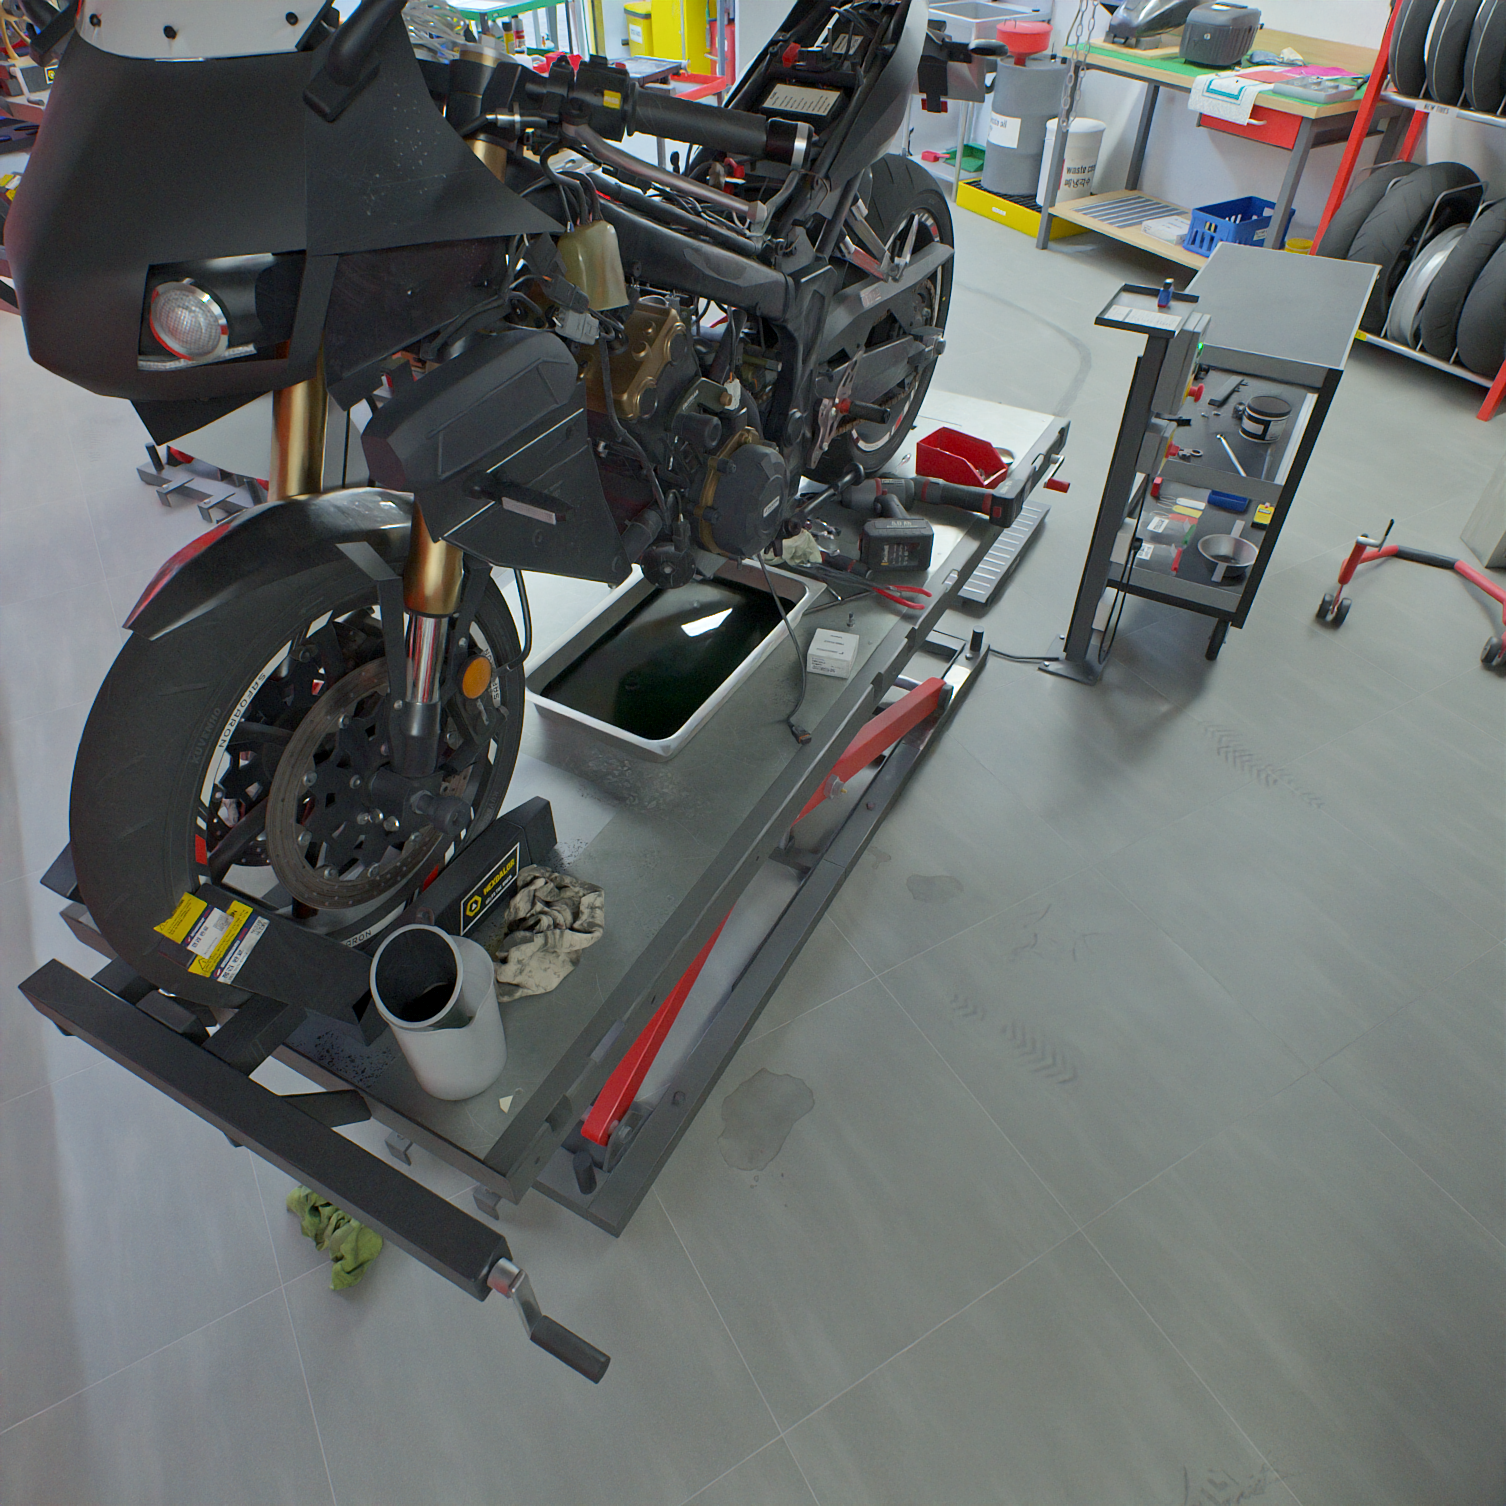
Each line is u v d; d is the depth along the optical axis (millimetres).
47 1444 1589
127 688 957
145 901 998
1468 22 3606
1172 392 2360
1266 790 2596
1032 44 5316
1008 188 5773
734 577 1991
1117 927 2290
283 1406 1624
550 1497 1538
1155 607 3161
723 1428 1601
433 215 848
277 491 1150
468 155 869
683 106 922
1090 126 5421
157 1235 1812
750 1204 1849
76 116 799
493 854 1402
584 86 904
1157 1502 1535
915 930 2283
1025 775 2635
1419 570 3305
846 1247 1795
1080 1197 1858
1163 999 2156
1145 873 2401
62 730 2757
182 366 816
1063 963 2221
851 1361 1668
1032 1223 1825
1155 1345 1686
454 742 1304
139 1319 1715
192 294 783
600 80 906
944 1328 1703
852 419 1998
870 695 1810
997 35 5393
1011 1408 1621
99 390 834
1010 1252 1790
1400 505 3594
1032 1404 1625
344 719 1118
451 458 929
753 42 6559
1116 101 5535
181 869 1014
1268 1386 1644
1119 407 4146
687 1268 1770
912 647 1957
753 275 1362
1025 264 5332
